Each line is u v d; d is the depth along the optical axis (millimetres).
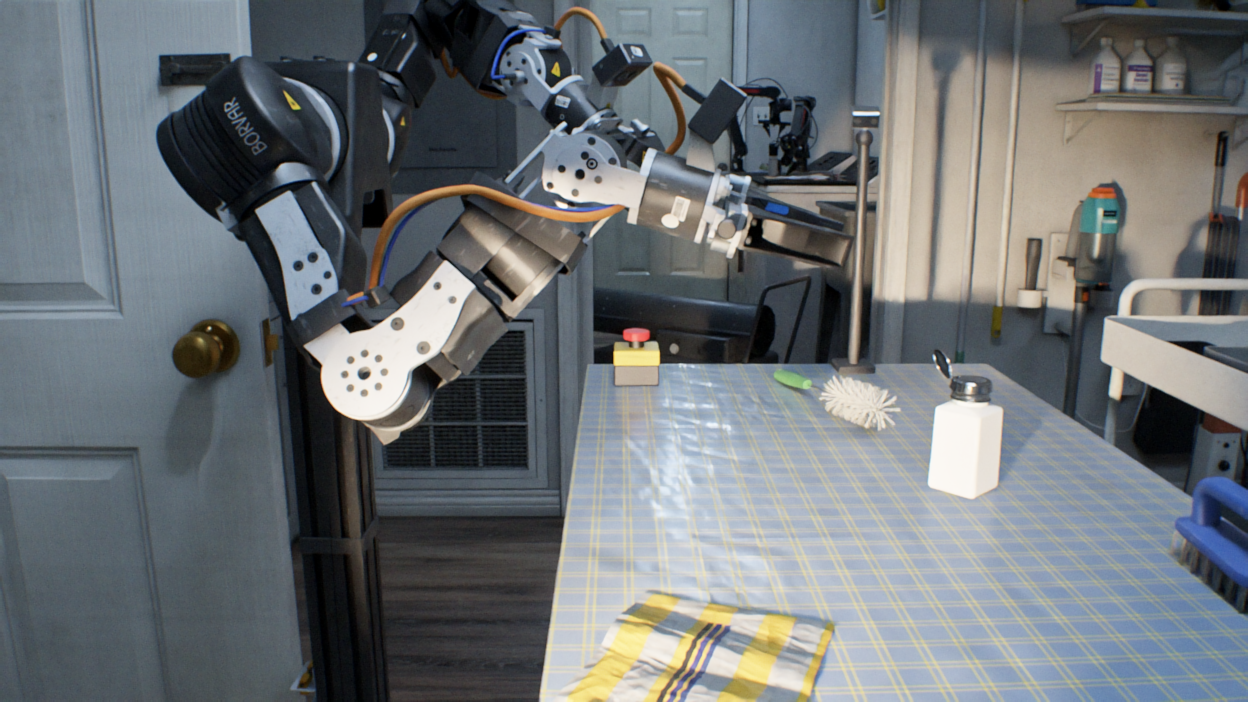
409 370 651
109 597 1223
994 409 1031
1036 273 2894
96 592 1221
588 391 1462
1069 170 2871
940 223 2899
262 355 1154
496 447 3058
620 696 662
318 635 962
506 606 2480
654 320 4178
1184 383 1275
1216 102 2558
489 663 2208
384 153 928
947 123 2832
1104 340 1496
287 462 2595
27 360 1149
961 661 709
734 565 874
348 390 648
